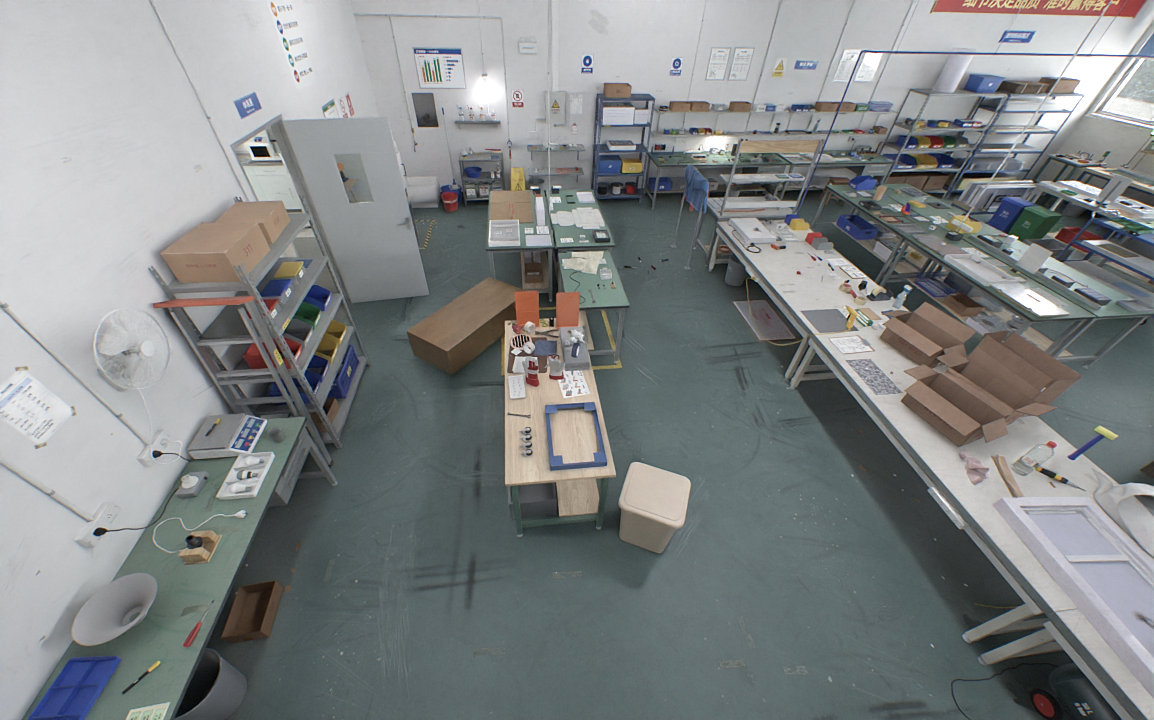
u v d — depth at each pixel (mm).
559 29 6465
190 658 1928
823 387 4438
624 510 2810
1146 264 5420
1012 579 2414
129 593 2053
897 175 8308
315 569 2972
